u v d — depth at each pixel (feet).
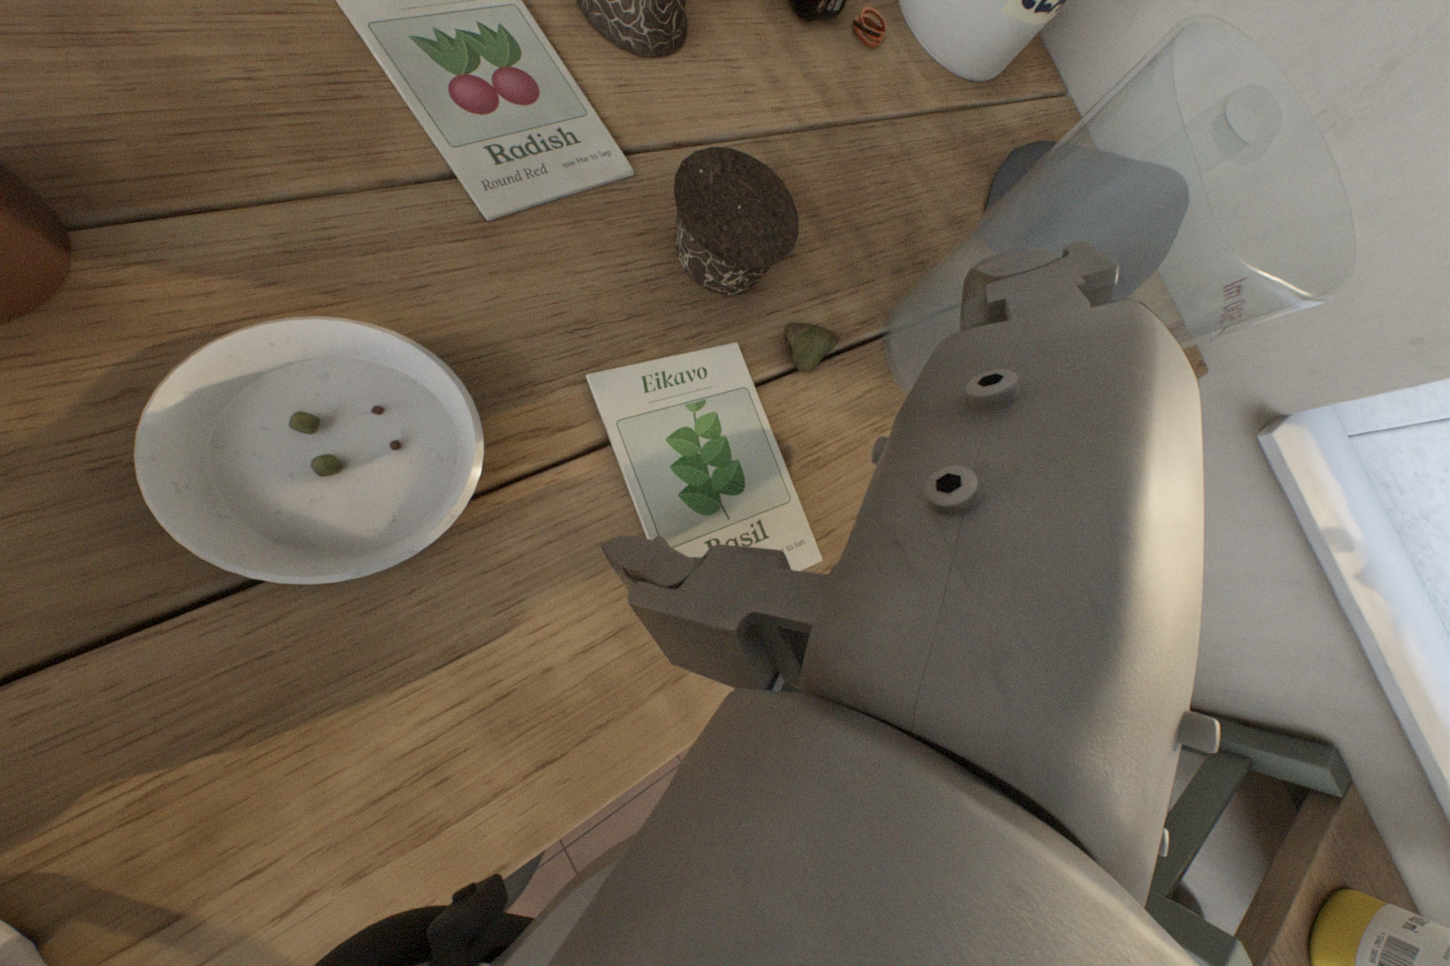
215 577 0.409
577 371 0.553
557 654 0.492
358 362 0.461
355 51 0.528
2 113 0.413
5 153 0.409
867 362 0.711
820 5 0.768
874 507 0.193
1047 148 0.857
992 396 0.175
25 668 0.368
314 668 0.421
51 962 0.341
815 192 0.735
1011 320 0.228
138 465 0.367
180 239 0.442
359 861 0.409
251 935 0.378
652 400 0.570
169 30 0.469
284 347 0.429
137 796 0.370
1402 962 0.886
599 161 0.601
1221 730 1.332
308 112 0.500
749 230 0.567
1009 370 0.177
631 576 0.374
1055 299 0.250
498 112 0.565
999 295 0.299
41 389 0.391
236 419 0.420
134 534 0.396
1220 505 1.166
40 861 0.347
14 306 0.384
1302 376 0.955
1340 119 0.791
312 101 0.503
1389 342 0.846
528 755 0.467
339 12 0.530
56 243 0.397
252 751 0.398
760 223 0.573
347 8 0.525
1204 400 1.105
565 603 0.504
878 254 0.759
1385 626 0.975
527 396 0.528
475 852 0.439
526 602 0.491
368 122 0.520
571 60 0.624
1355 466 1.058
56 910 0.346
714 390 0.601
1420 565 1.065
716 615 0.271
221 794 0.387
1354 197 0.812
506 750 0.462
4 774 0.348
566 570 0.510
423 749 0.439
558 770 0.474
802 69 0.773
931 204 0.826
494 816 0.449
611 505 0.539
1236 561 1.188
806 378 0.666
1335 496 0.998
